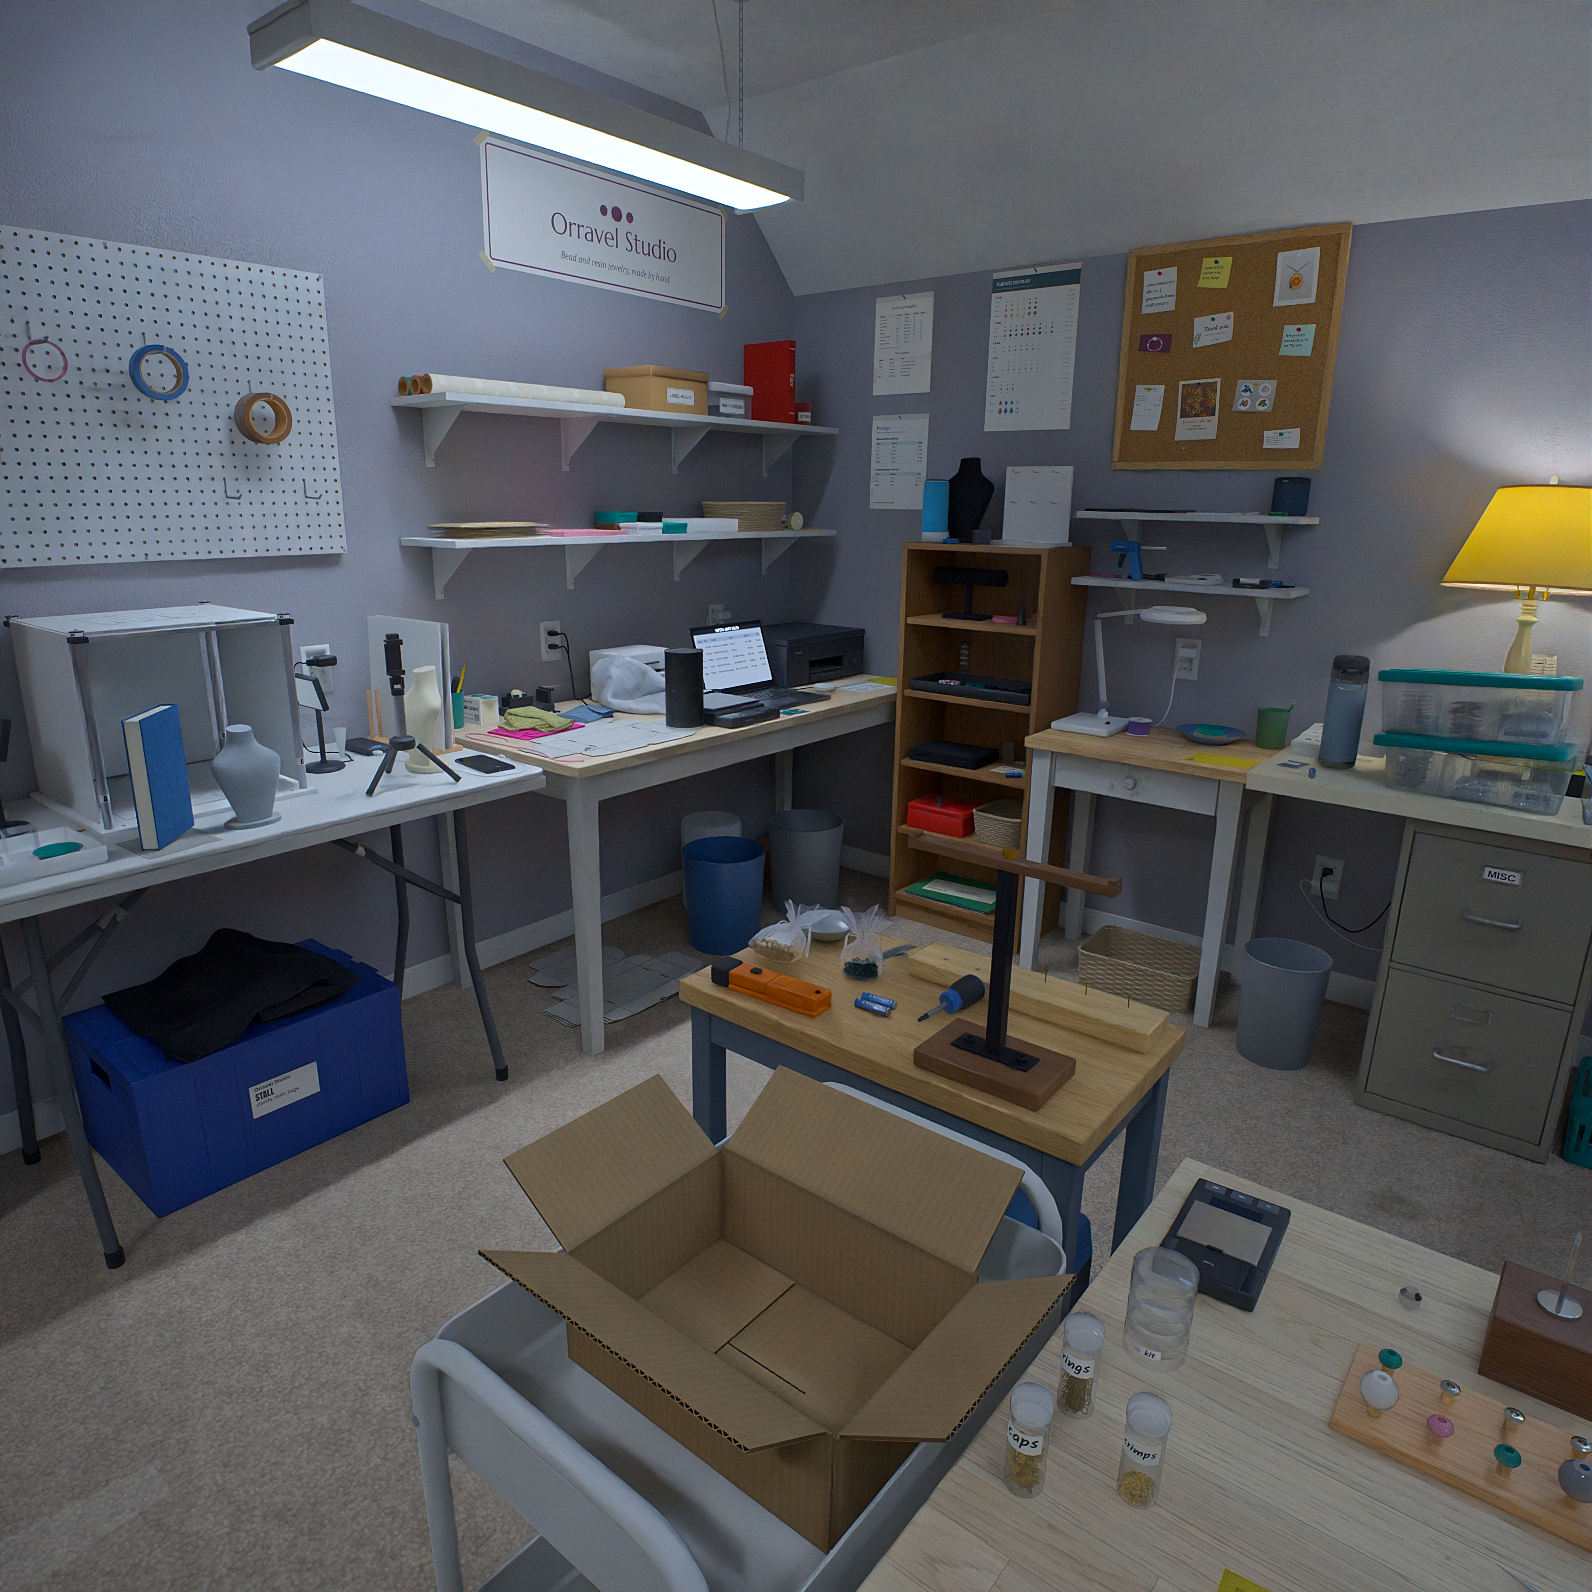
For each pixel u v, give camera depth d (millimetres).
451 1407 731
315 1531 1357
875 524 3517
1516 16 1985
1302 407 2625
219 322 2149
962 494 3116
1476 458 2423
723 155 2247
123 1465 1441
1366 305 2498
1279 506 2619
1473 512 2450
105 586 2099
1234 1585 552
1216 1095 2417
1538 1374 666
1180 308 2758
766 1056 1211
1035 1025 1164
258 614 2035
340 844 2269
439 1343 694
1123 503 2976
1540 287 2278
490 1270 1841
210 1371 1608
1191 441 2813
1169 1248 790
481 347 2659
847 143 2938
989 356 3132
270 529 2312
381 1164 2130
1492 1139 2206
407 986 2831
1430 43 2093
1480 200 2298
